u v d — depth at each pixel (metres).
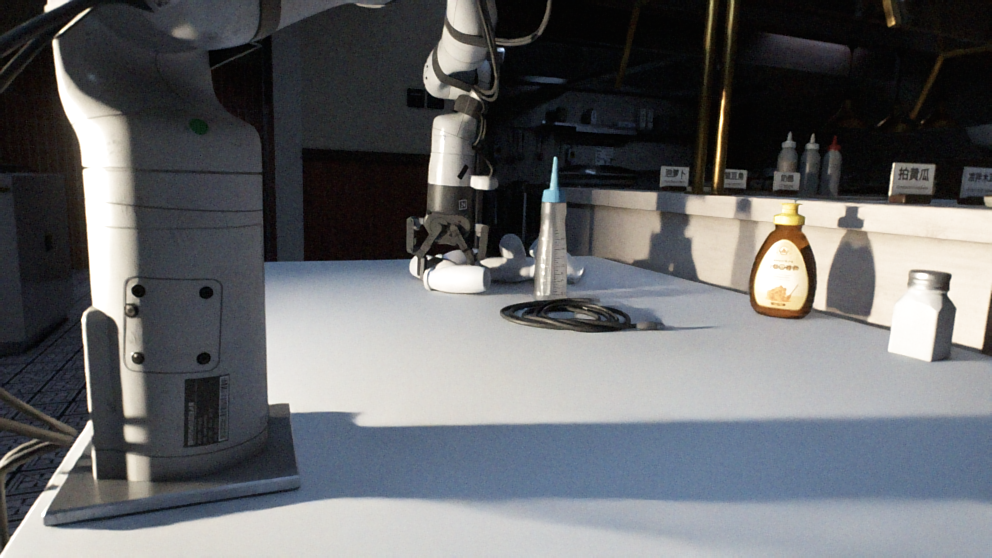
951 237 0.759
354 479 0.362
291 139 2.793
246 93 5.670
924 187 1.017
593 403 0.501
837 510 0.346
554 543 0.305
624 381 0.559
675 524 0.326
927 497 0.364
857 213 0.877
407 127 2.984
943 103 4.914
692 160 7.698
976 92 6.743
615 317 0.798
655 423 0.463
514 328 0.744
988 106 6.637
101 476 0.336
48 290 3.237
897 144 7.585
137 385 0.327
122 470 0.337
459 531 0.313
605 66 6.736
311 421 0.445
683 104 7.521
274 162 2.844
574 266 1.063
